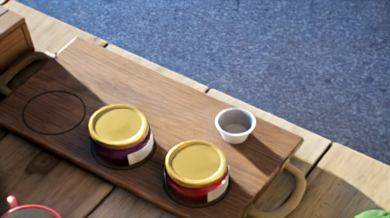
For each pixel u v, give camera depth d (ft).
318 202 3.315
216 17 6.697
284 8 6.762
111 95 3.564
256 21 6.667
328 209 3.294
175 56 6.423
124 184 3.282
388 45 6.493
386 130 5.954
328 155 3.463
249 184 3.271
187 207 3.207
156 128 3.450
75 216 3.276
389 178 3.389
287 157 3.359
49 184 3.374
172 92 3.571
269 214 3.211
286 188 3.357
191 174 3.059
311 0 6.822
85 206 3.306
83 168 3.377
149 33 6.583
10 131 3.498
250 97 6.155
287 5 6.785
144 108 3.517
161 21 6.669
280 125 3.565
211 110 3.507
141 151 3.250
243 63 6.375
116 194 3.340
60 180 3.386
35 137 3.427
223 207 3.205
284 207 3.247
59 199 3.328
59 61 3.690
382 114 6.049
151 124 3.463
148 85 3.597
